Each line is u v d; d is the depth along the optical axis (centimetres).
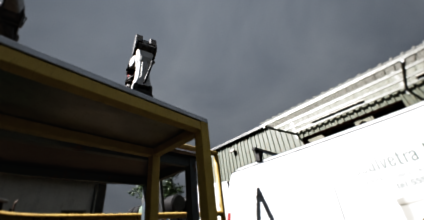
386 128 130.5
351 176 131.5
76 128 57.5
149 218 62.5
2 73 36.7
